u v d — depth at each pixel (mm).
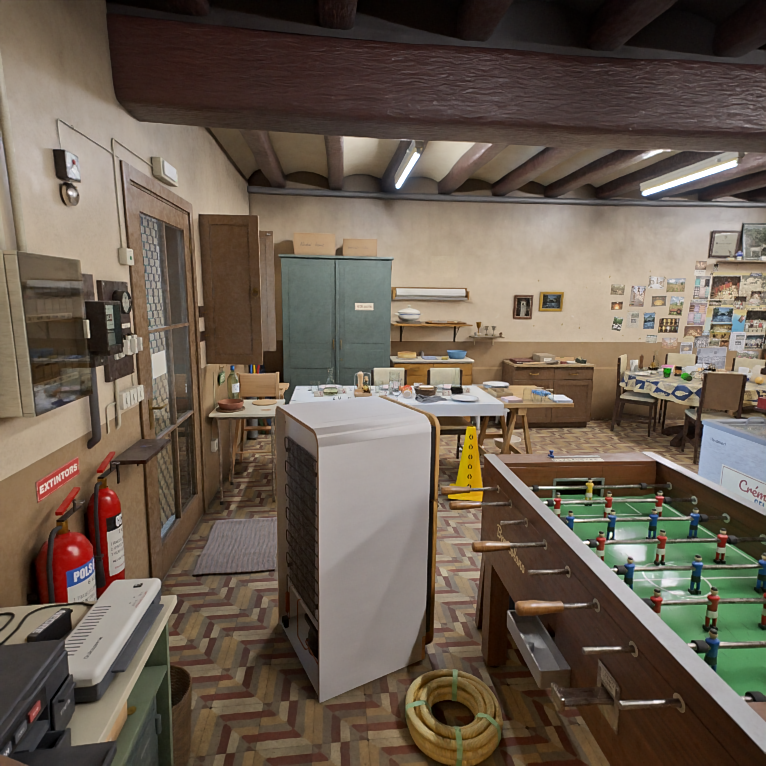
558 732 1884
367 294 5438
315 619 2090
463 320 6155
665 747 1015
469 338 6203
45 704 956
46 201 1684
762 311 6557
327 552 1893
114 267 2179
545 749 1814
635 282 6310
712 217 6273
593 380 6476
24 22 1604
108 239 2126
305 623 2415
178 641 2325
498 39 2396
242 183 5270
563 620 1435
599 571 1257
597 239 6163
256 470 4513
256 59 2270
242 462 4722
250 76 2278
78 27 1932
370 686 2071
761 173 5338
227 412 3661
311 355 5486
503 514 1921
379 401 2331
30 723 911
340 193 5661
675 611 1374
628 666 1129
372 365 5579
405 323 5765
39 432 1630
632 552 1677
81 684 1080
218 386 4093
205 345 3685
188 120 2458
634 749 1117
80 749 914
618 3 2201
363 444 1898
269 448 5153
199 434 3516
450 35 2365
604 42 2393
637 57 2496
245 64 2267
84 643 1167
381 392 4182
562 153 4178
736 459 2868
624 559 1631
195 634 2370
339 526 1902
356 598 1993
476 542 1519
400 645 2144
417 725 1785
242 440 4646
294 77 2302
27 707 903
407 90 2367
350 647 2015
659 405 6635
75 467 1846
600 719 1251
